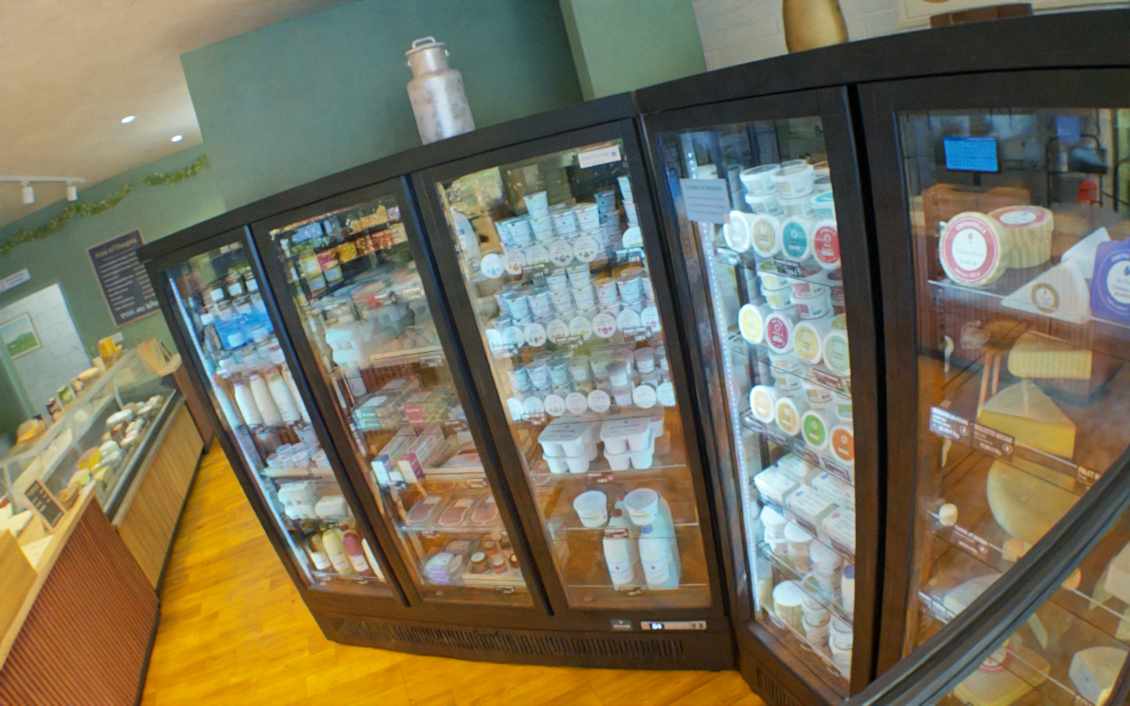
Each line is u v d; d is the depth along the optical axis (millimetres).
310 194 1735
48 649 1906
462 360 1843
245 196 2647
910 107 734
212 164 2550
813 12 1242
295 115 2642
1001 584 244
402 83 2791
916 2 1341
